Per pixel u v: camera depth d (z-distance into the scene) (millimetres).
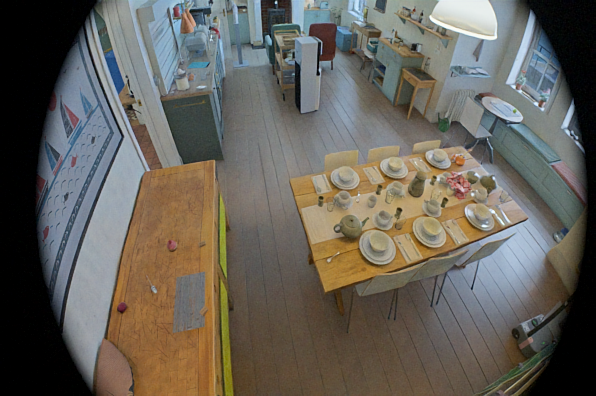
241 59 5687
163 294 1375
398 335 2030
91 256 1218
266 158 3484
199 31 3574
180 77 2655
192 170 2059
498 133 3809
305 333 2022
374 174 2164
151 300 1345
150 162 3346
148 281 1419
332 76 5461
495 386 1434
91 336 1078
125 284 1393
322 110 4433
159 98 2655
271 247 2545
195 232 1661
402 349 1956
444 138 4035
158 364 1132
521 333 1896
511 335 2002
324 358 1903
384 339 2007
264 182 3166
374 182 2099
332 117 4288
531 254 2580
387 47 4492
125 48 2104
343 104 4615
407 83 4457
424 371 1844
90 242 1228
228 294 1957
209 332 1262
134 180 1875
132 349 1165
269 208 2902
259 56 6166
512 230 2806
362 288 1828
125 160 1759
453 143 3955
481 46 3511
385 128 4130
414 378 1813
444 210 1928
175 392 1056
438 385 1774
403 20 4487
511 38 3566
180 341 1219
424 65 4251
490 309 2172
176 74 2698
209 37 3938
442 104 4155
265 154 3542
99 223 1341
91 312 1126
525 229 2821
